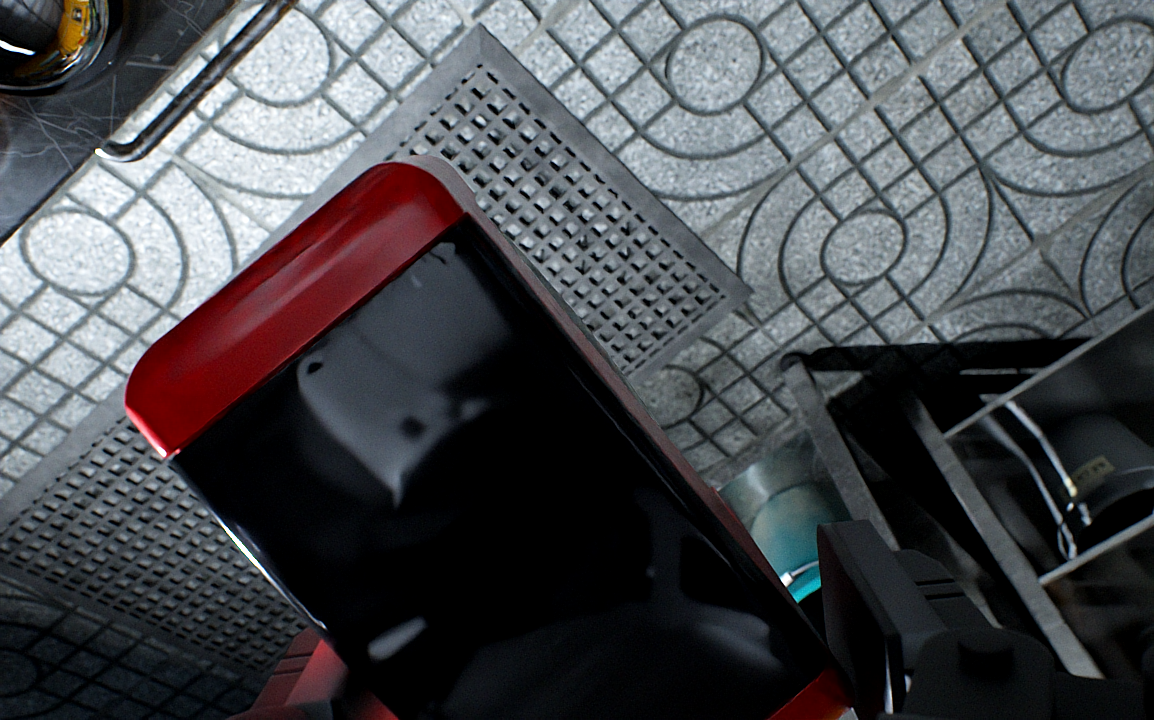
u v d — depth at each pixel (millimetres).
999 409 1667
